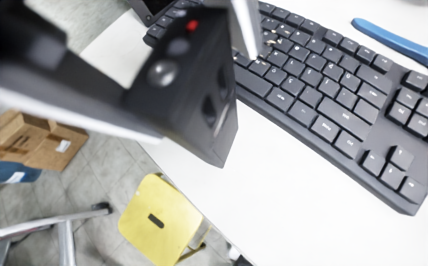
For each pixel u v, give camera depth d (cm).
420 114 11.9
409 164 11.1
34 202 114.2
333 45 15.5
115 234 96.8
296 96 14.8
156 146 17.2
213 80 5.9
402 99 12.4
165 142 17.2
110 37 24.8
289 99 14.5
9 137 76.6
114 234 96.9
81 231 100.6
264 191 14.3
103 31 27.9
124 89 6.7
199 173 15.7
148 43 21.3
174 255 48.0
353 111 13.2
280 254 12.5
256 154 15.4
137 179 106.0
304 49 15.5
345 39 14.9
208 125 7.1
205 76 5.3
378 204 12.2
